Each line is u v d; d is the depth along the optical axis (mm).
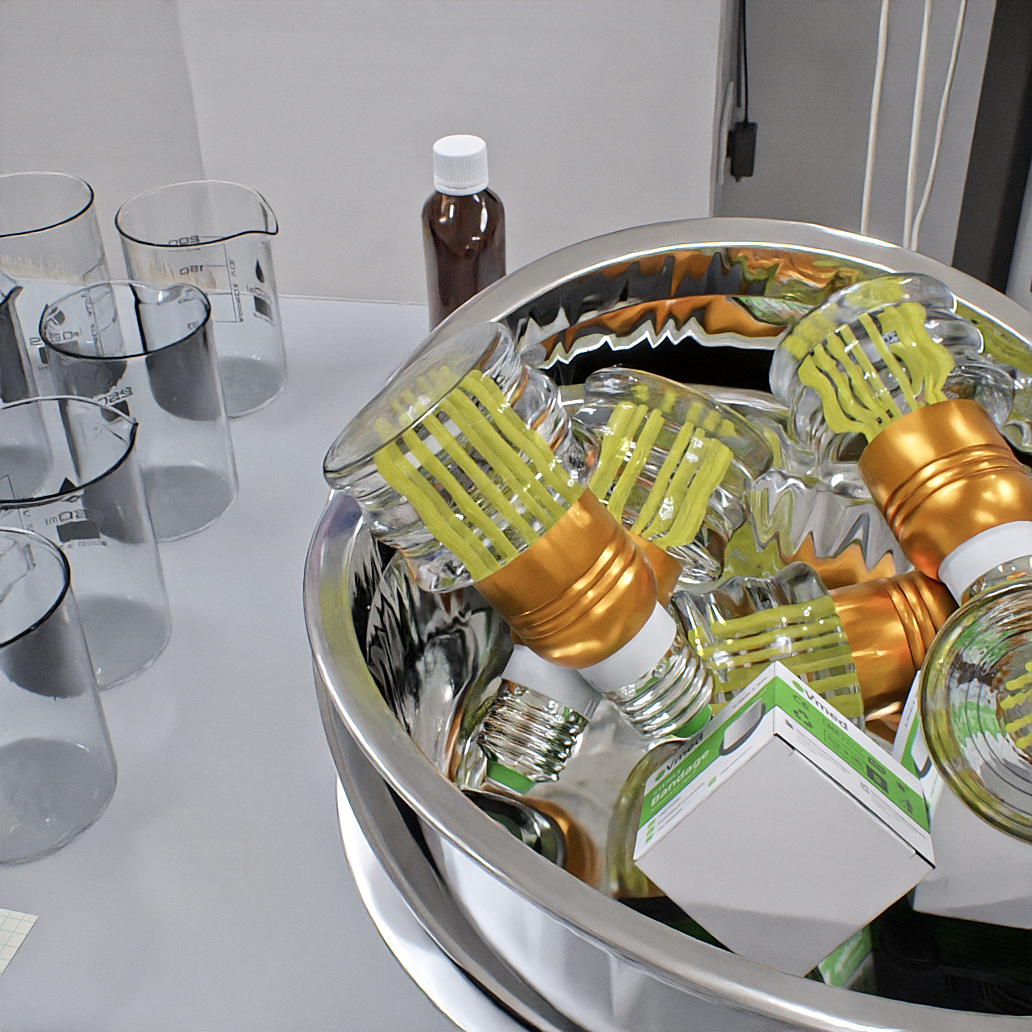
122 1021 473
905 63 2232
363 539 395
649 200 2163
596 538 378
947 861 393
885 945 410
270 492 693
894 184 2339
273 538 666
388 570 413
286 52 2133
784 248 476
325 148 2207
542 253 2241
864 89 2264
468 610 453
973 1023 283
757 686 395
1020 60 1665
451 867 358
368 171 2215
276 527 672
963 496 416
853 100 2276
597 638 381
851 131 2303
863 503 491
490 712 425
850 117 2291
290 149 2218
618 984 323
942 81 2238
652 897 411
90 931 500
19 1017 476
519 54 2075
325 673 340
